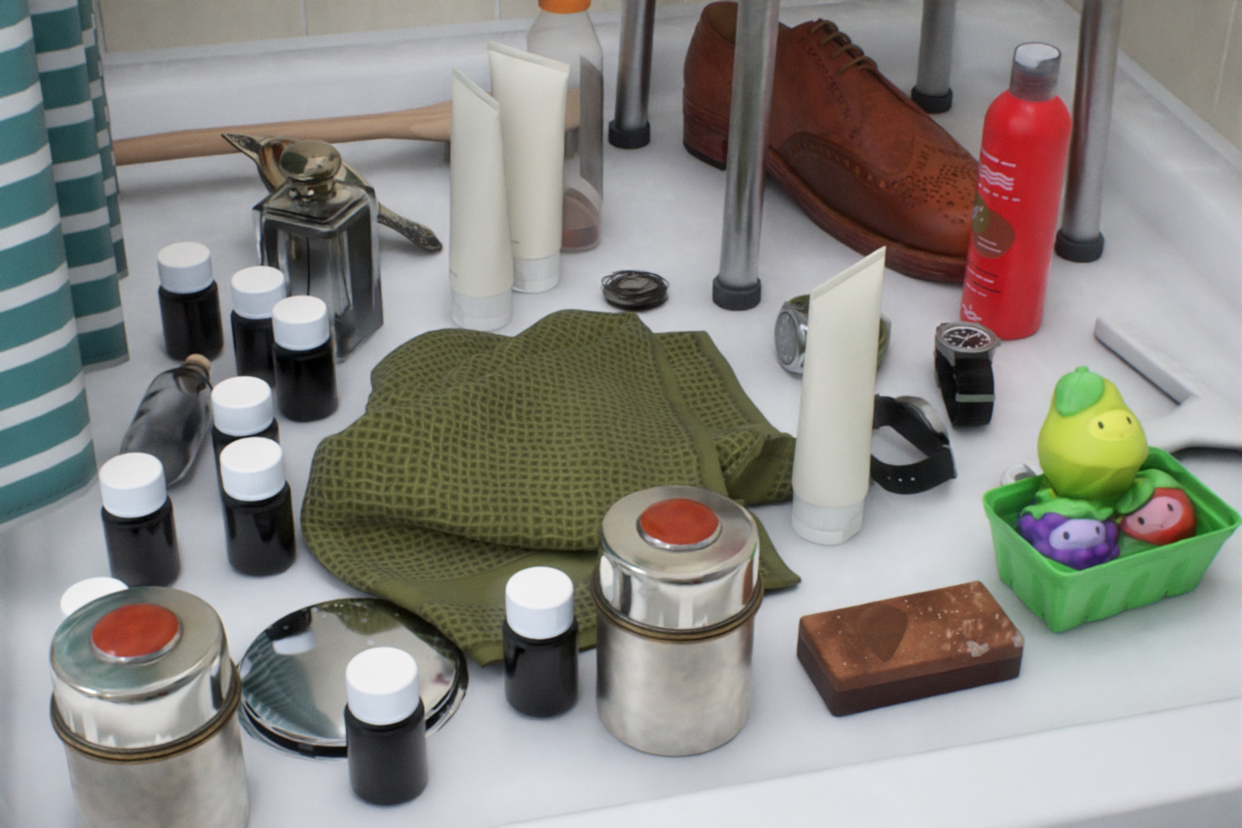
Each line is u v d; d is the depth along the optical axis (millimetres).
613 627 875
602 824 803
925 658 923
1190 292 1264
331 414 1138
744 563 856
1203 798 827
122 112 1411
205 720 803
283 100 1437
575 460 1035
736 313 1240
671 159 1426
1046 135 1138
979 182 1177
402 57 1464
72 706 788
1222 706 868
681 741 895
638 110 1425
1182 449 1117
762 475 1055
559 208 1233
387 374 1098
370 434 1002
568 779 888
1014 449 1115
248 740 910
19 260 879
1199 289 1262
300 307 1108
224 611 986
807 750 906
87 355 1048
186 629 809
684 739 894
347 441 1002
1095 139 1257
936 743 911
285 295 1140
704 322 1231
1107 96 1243
